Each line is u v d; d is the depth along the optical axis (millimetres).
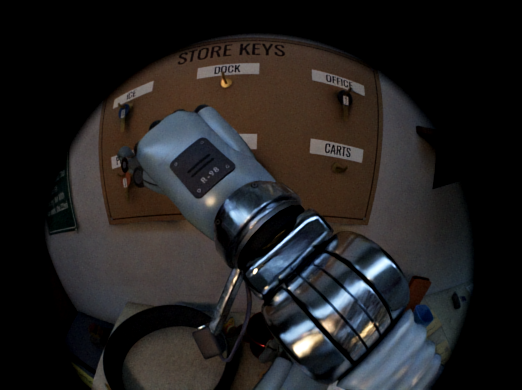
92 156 237
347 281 74
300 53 154
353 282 72
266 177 121
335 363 67
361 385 64
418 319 307
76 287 455
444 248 388
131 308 440
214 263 396
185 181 112
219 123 121
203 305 468
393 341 67
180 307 379
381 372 62
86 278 425
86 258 382
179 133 112
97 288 448
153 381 276
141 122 212
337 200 304
